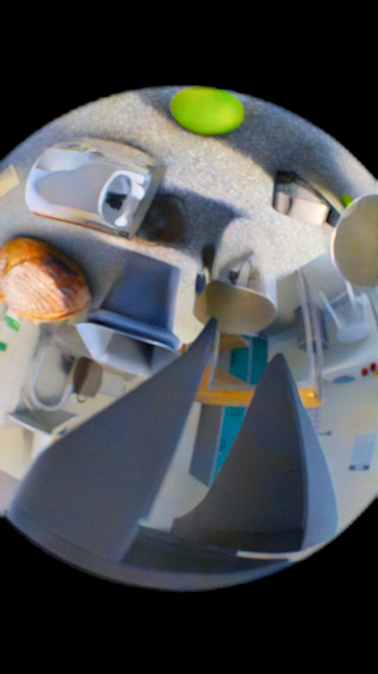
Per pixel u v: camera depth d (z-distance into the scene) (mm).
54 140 78
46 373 970
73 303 315
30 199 86
